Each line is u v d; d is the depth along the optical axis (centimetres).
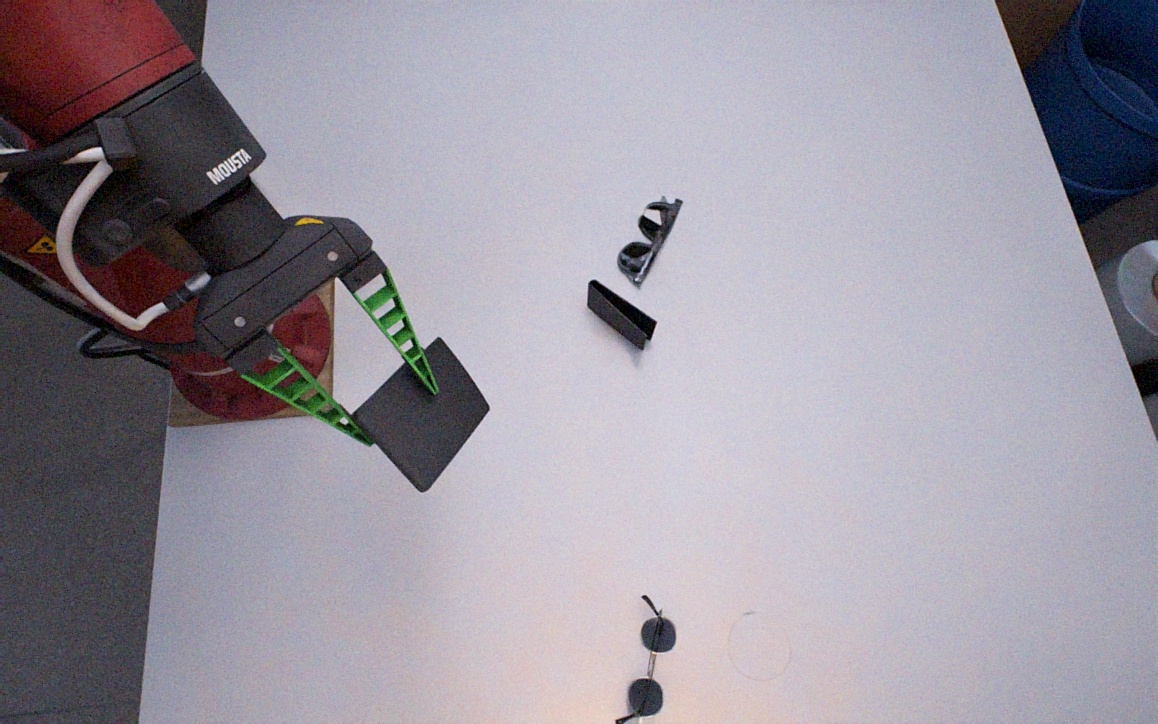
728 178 90.0
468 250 86.4
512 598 73.3
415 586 73.6
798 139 92.0
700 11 98.8
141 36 26.9
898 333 83.2
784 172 90.4
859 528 75.9
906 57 96.5
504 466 77.8
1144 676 71.3
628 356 82.1
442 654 71.5
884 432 79.3
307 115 92.7
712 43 97.0
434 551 74.8
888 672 71.3
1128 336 116.3
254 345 36.0
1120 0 128.6
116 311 31.8
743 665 71.4
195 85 29.0
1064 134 125.8
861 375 81.5
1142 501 77.0
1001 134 92.5
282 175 89.7
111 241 29.0
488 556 74.6
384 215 87.9
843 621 72.8
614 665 71.3
